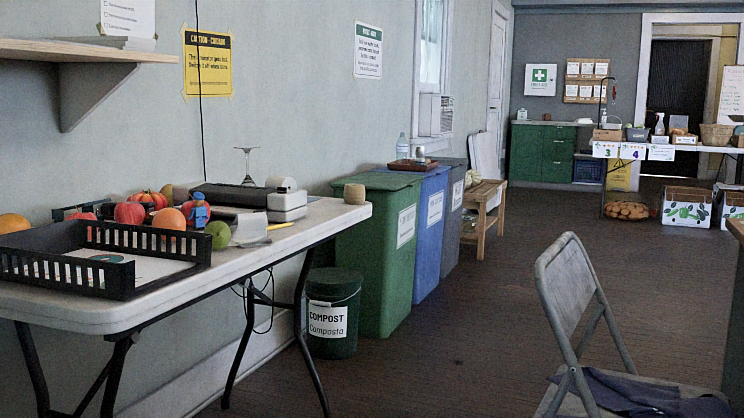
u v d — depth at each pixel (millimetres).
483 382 2479
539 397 2362
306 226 1668
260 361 2576
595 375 1504
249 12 2333
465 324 3121
